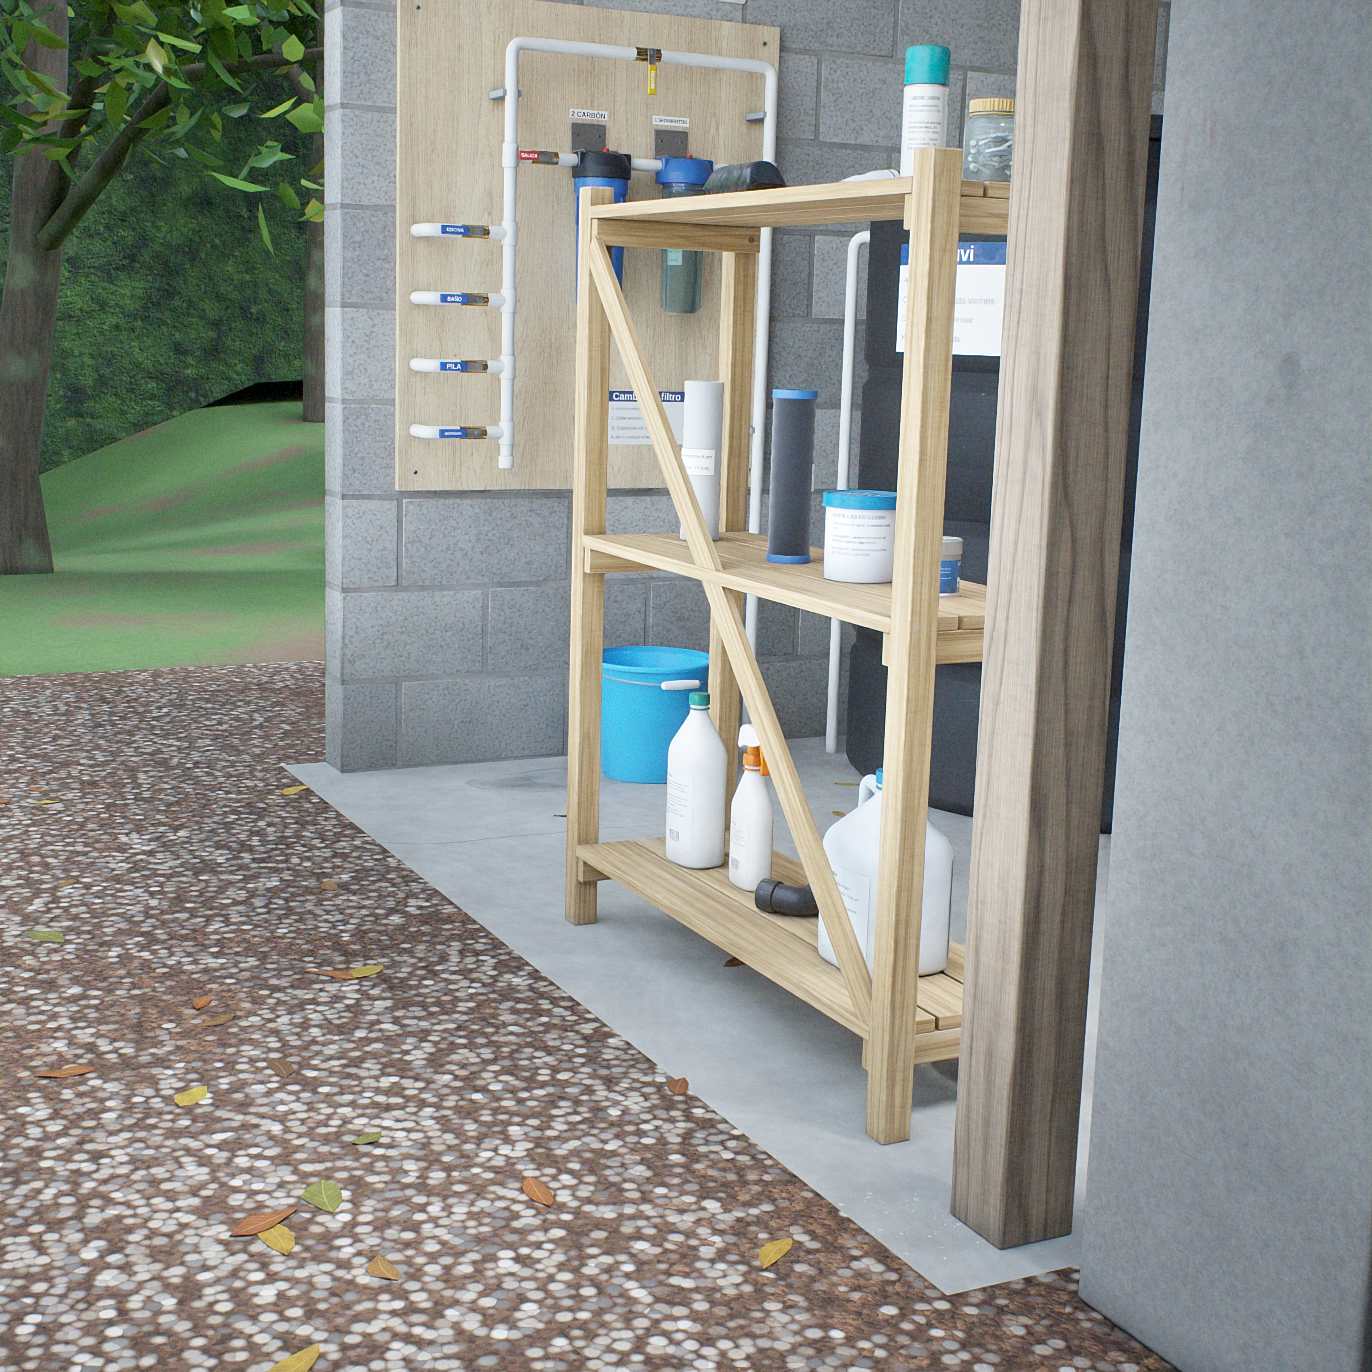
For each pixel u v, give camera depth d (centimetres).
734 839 302.3
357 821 389.5
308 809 397.7
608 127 429.2
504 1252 212.0
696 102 437.5
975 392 392.9
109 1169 229.3
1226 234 177.1
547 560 442.7
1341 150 164.3
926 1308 202.7
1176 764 186.9
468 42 411.9
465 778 428.6
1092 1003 296.9
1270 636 174.8
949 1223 222.2
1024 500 204.5
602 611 318.8
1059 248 197.1
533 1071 263.2
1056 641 204.6
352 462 418.4
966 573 398.7
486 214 420.2
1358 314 163.6
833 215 276.9
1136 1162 195.4
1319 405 168.1
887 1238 218.1
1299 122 168.4
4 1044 266.8
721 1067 266.7
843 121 456.8
